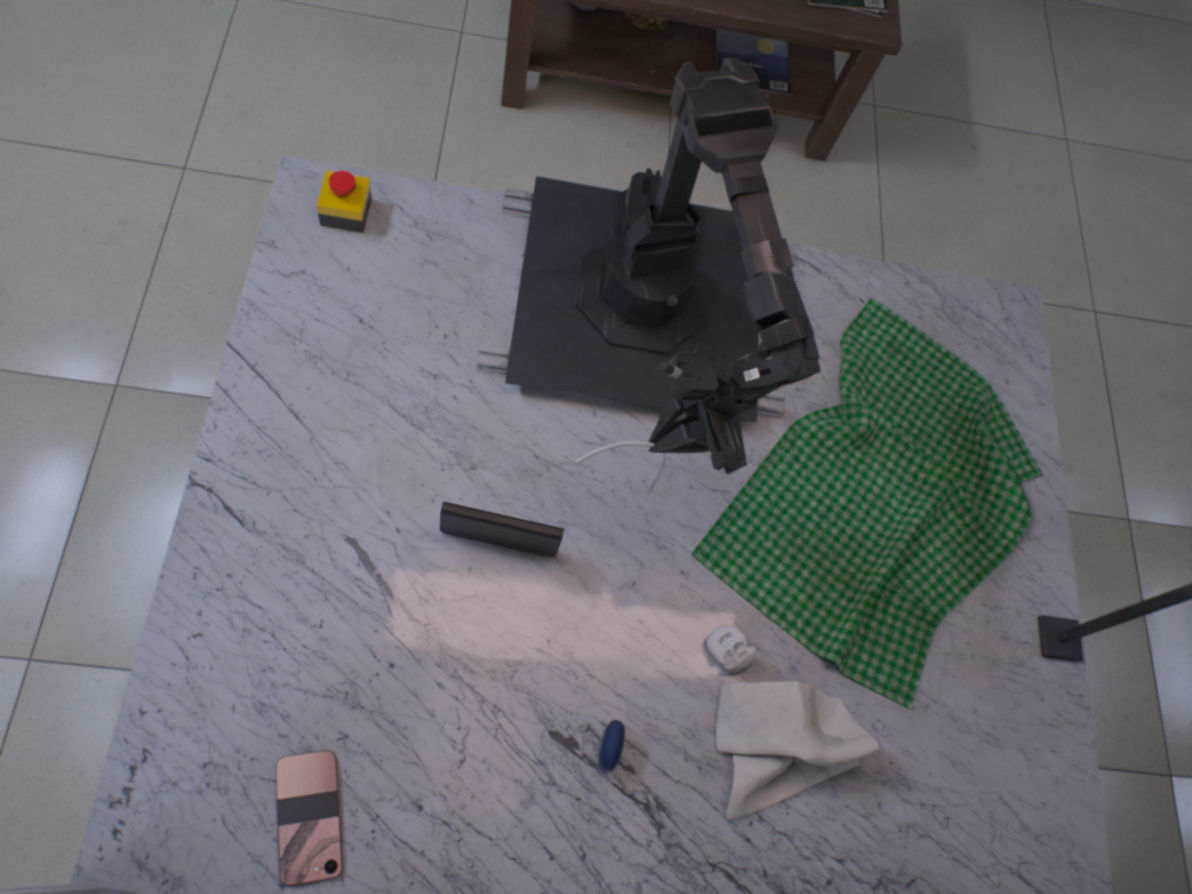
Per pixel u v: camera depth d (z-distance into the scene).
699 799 1.251
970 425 1.529
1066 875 1.284
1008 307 1.653
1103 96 2.973
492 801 1.211
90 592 1.934
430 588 1.307
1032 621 1.425
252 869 1.141
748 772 1.230
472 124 2.554
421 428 1.398
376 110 2.523
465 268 1.517
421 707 1.243
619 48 2.553
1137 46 3.091
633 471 1.422
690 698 1.301
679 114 1.118
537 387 1.414
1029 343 1.629
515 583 1.328
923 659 1.370
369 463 1.364
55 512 1.986
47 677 1.860
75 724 1.835
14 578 1.923
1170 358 2.601
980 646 1.396
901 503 1.465
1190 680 2.229
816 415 1.502
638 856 1.212
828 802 1.274
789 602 1.374
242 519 1.305
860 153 2.724
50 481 2.010
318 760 1.192
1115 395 2.523
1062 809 1.319
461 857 1.180
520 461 1.401
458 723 1.242
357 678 1.245
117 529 1.992
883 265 1.648
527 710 1.262
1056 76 2.978
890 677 1.352
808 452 1.476
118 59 2.462
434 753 1.223
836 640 1.344
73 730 1.830
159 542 1.994
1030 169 2.801
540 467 1.402
